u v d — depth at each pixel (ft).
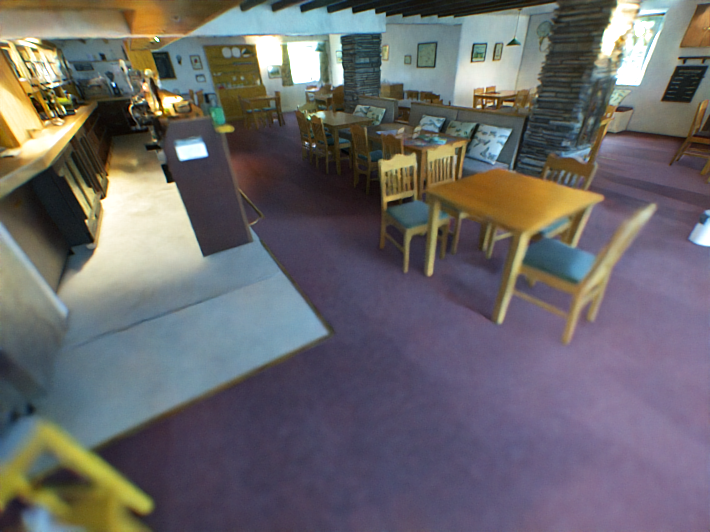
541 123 10.581
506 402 5.356
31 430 2.863
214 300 7.993
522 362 6.025
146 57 24.090
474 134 12.779
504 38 23.938
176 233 11.270
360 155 13.574
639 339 6.371
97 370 6.290
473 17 21.644
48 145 9.890
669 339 6.339
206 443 4.991
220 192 9.224
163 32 12.125
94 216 11.768
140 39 14.690
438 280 8.303
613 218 10.824
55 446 3.066
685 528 3.878
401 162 8.577
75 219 9.981
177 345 6.761
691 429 4.859
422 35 24.459
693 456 4.543
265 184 15.338
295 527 4.048
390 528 3.998
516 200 6.506
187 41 28.950
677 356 5.990
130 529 2.506
